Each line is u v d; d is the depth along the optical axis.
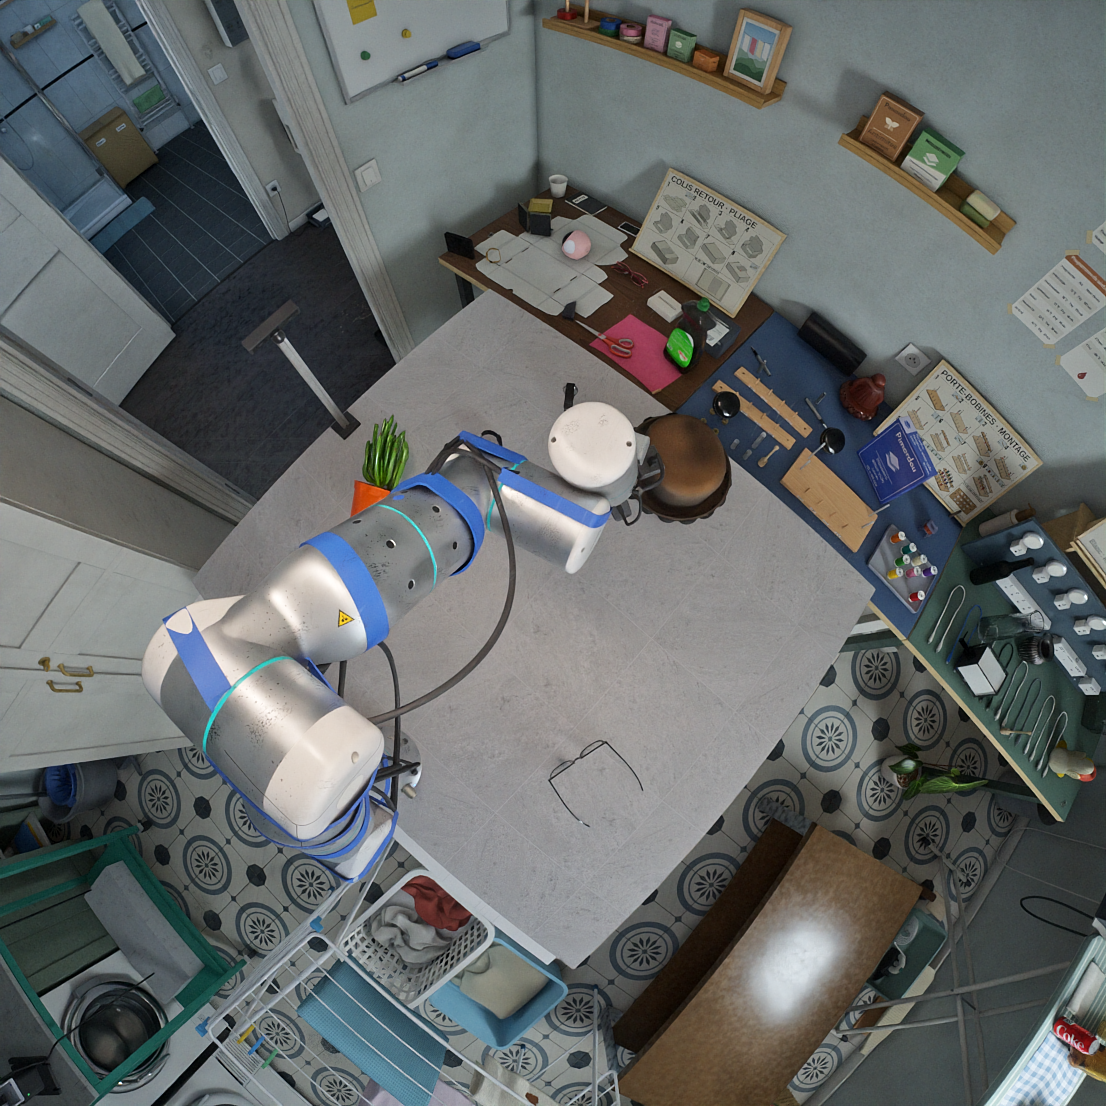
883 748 1.761
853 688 1.828
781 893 1.249
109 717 1.128
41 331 1.559
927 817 1.673
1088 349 0.695
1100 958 0.735
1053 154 0.504
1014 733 1.051
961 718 1.778
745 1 0.661
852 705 1.813
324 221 2.459
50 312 1.551
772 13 0.652
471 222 1.588
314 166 0.986
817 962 1.179
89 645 0.917
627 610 1.021
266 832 0.322
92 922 1.319
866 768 1.743
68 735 0.999
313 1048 1.436
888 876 1.242
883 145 0.705
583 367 1.163
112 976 1.201
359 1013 0.886
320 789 0.248
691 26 0.784
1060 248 0.612
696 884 1.651
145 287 2.454
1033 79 0.439
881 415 1.294
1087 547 0.864
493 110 1.211
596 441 0.503
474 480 0.509
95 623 0.892
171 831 1.670
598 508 0.531
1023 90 0.464
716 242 1.252
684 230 1.288
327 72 0.785
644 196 1.385
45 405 0.818
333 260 2.408
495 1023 1.468
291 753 0.252
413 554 0.403
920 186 0.693
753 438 1.266
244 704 0.260
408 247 1.469
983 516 1.215
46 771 1.447
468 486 0.489
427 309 1.807
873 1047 1.346
